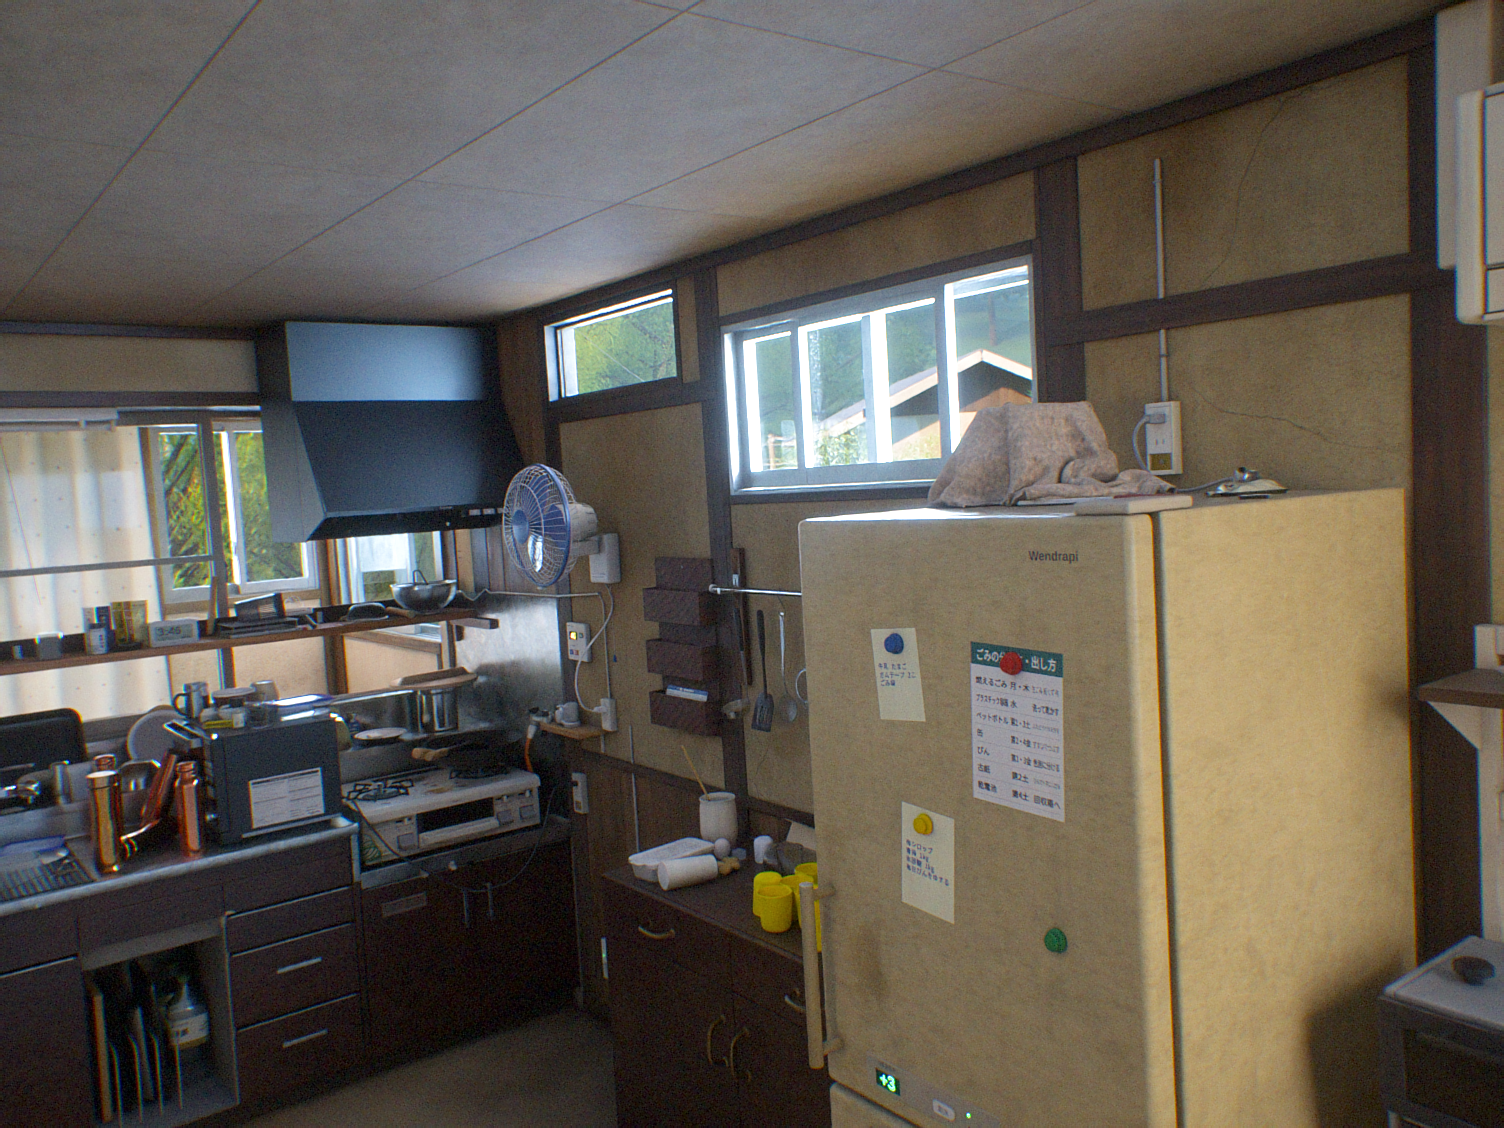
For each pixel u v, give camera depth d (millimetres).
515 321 4260
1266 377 2078
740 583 3304
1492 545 1823
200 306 3692
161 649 4051
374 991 3846
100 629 3956
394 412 4124
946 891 1742
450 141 2128
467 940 4036
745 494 3278
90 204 2427
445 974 3991
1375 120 1903
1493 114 1588
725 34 1697
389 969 3875
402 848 3944
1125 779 1479
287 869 3675
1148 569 1466
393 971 3883
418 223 2742
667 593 3519
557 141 2164
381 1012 3862
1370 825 1815
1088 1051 1563
